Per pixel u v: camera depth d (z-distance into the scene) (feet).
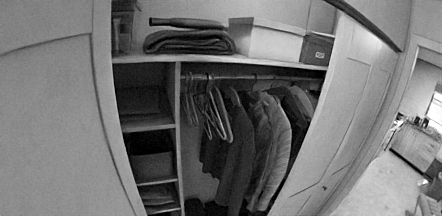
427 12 1.738
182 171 4.532
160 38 1.880
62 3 0.394
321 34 3.428
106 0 0.744
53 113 0.469
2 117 0.215
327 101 2.019
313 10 3.827
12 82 0.251
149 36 2.267
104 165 0.923
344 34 1.623
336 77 1.887
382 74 2.637
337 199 4.521
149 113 2.332
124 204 1.175
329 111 2.149
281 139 2.859
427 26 1.853
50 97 0.448
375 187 7.186
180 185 2.898
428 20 1.782
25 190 0.268
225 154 3.126
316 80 3.361
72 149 0.593
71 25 0.493
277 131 2.802
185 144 4.159
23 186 0.264
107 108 0.969
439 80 7.009
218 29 2.186
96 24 0.704
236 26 2.736
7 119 0.235
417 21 2.054
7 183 0.200
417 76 8.962
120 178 1.148
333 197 4.720
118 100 2.348
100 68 0.836
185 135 4.041
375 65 2.283
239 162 2.439
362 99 2.531
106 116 0.954
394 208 5.613
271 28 2.336
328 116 2.239
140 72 2.994
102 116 0.905
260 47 2.425
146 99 2.508
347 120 2.622
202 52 2.173
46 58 0.400
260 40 2.373
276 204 2.954
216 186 5.432
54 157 0.457
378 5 1.536
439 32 1.610
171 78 2.386
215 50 2.299
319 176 3.247
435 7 1.500
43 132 0.405
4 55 0.203
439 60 5.386
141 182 2.574
